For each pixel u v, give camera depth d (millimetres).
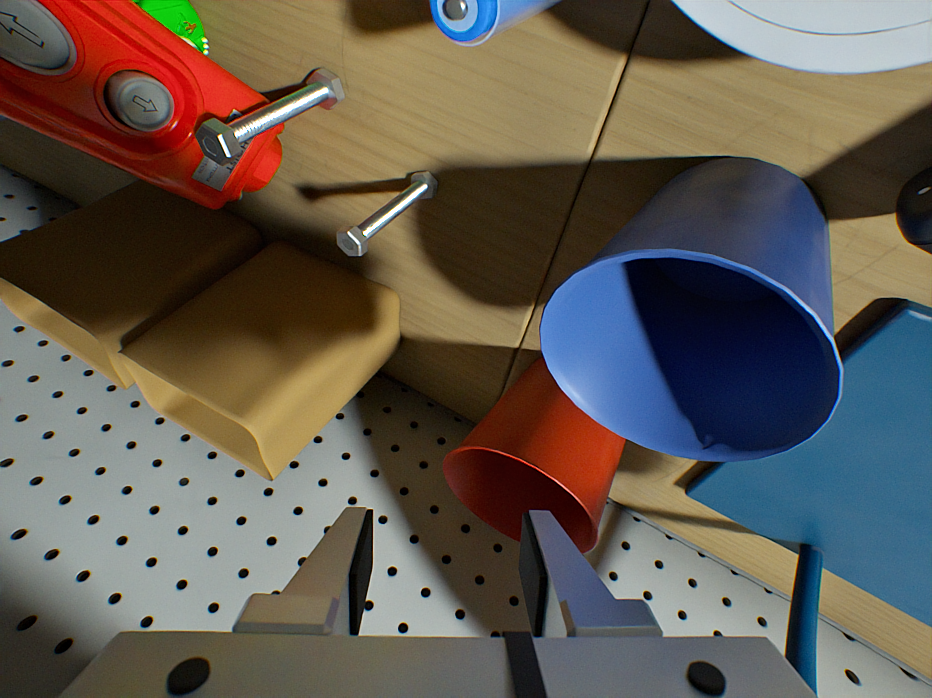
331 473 380
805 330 186
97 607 308
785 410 171
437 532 364
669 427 197
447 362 379
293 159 317
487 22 145
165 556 330
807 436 157
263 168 290
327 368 312
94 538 330
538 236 266
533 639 102
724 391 200
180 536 339
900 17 123
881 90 166
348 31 241
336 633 114
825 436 250
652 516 381
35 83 205
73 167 462
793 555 332
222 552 337
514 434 262
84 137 215
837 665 347
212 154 226
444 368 386
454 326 347
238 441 337
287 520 355
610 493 387
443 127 251
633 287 226
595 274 196
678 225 155
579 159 228
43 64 199
